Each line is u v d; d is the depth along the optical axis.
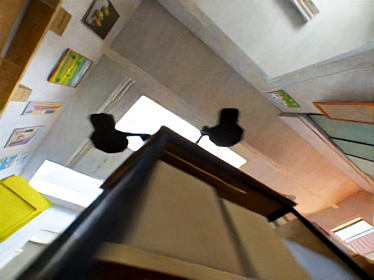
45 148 2.543
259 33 1.940
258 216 0.410
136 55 1.971
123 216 0.138
